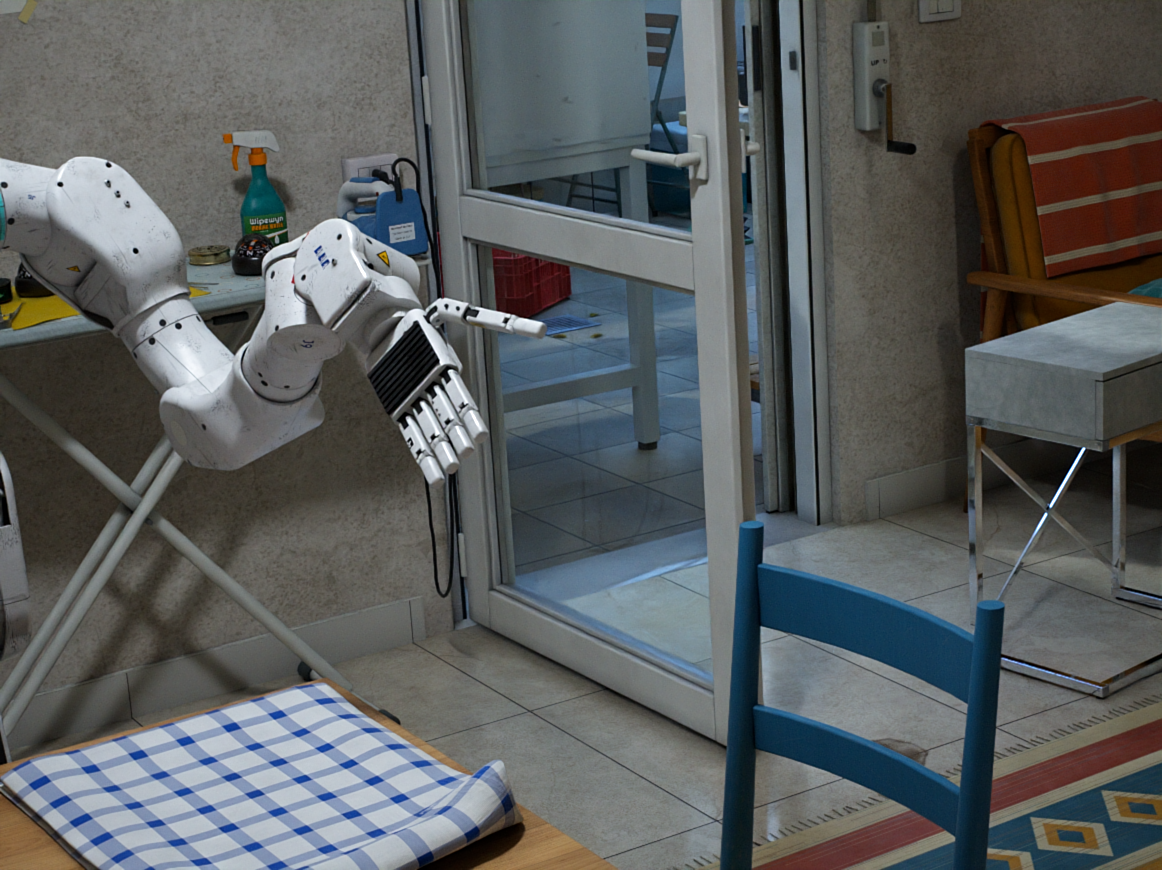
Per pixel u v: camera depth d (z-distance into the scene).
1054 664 4.311
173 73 4.132
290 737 2.233
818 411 5.116
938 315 5.206
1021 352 4.136
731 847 2.479
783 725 2.427
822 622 2.374
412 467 4.559
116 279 2.455
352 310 2.112
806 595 2.383
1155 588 4.671
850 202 5.007
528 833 2.023
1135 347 4.121
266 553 4.426
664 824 3.749
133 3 4.067
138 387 4.218
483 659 4.516
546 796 3.881
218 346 2.495
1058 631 4.473
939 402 5.260
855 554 4.988
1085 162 5.059
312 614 4.506
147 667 4.332
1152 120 5.185
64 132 4.048
